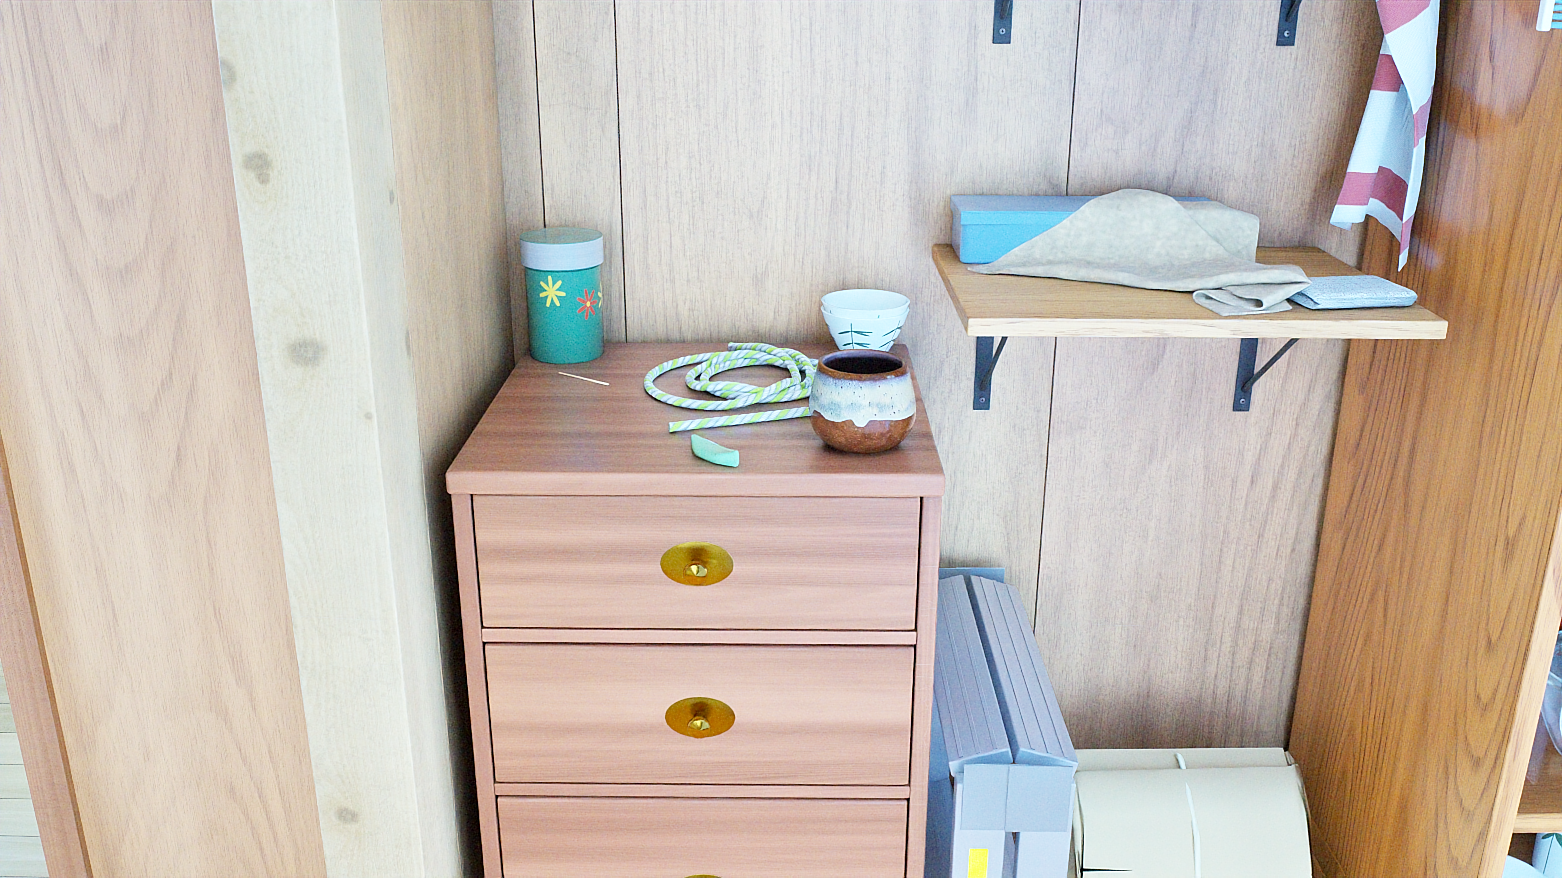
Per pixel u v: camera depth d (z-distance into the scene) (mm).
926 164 1378
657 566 1101
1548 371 1036
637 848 1195
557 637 1126
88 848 1592
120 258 1350
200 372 1390
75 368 1389
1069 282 1245
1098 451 1482
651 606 1114
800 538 1092
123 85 1292
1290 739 1568
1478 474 1142
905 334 1439
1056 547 1521
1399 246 1293
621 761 1164
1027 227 1301
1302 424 1469
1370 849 1348
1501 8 1105
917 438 1143
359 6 917
